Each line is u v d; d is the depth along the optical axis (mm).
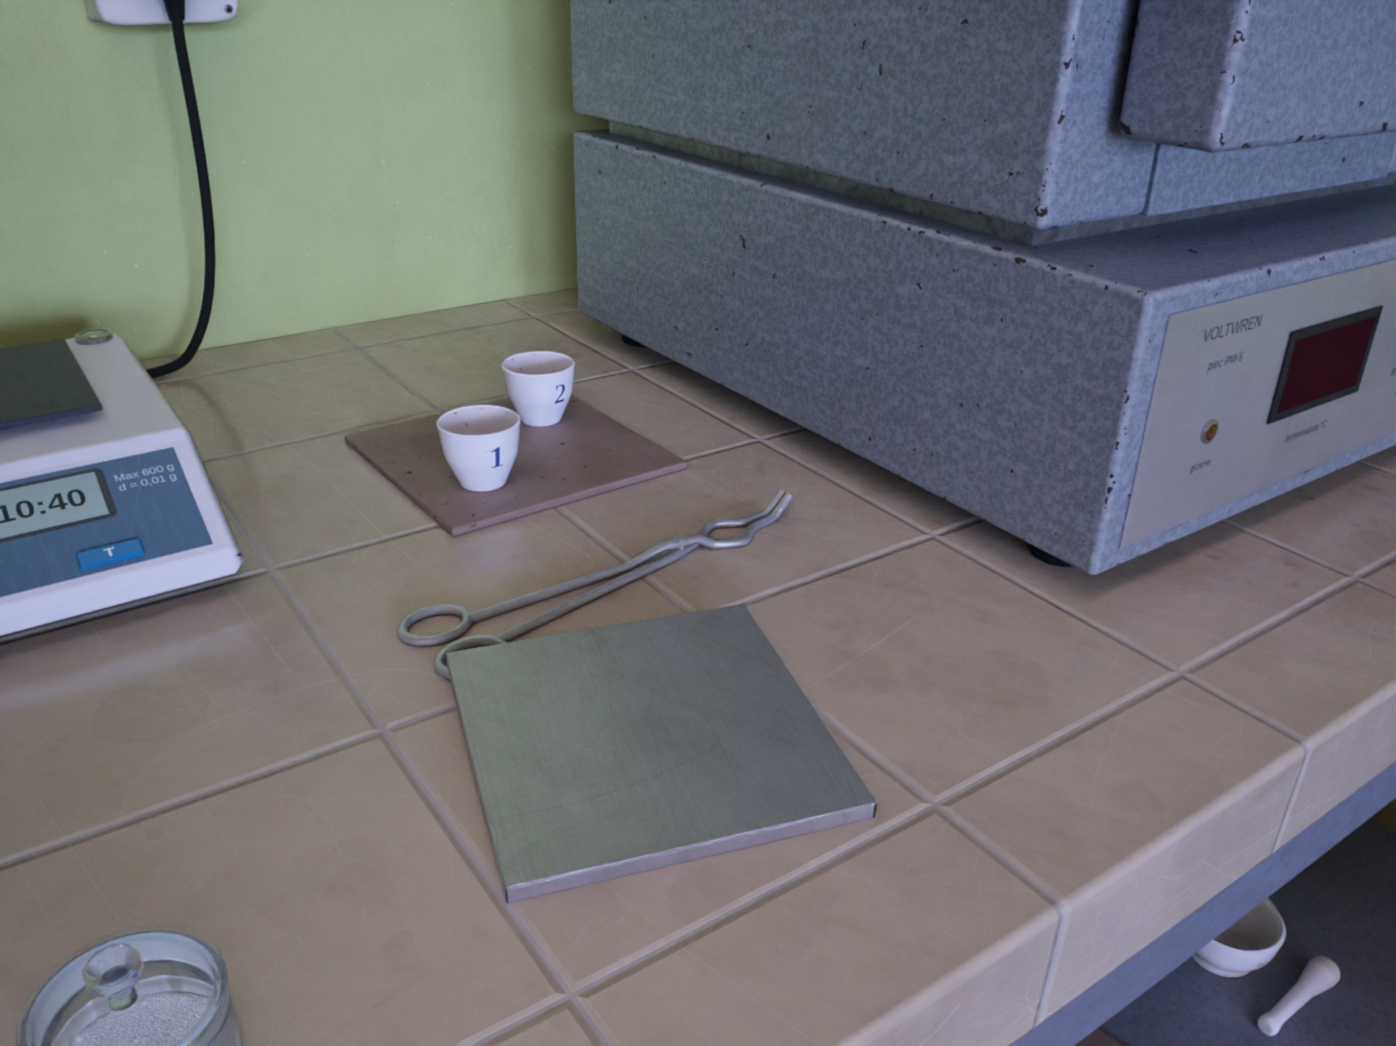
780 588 540
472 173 900
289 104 801
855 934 352
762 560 564
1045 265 496
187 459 537
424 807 399
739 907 361
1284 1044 1040
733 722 431
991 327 530
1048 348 505
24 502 497
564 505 614
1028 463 532
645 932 351
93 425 548
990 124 500
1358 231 573
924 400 579
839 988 333
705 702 441
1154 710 459
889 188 563
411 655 484
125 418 556
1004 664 487
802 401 663
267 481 633
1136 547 529
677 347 761
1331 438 605
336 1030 316
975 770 424
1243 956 1071
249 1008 322
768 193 641
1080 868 379
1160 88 460
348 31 804
